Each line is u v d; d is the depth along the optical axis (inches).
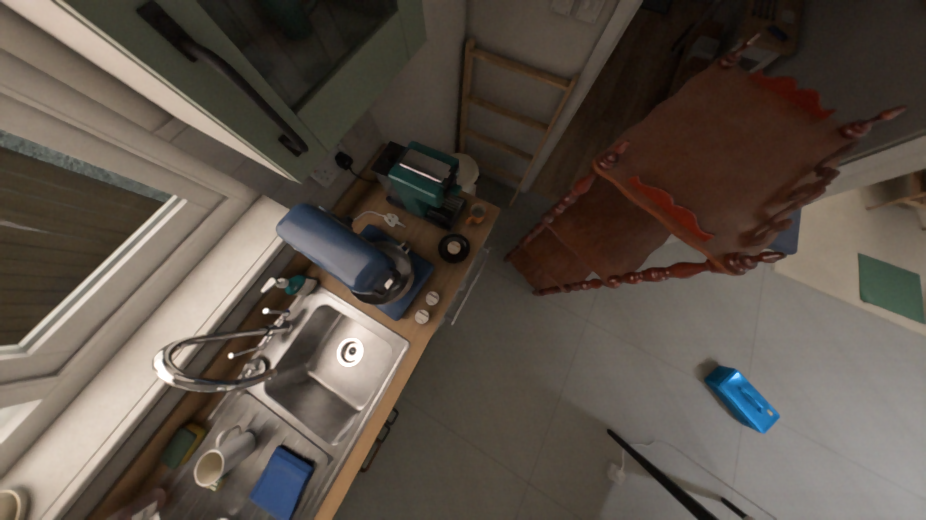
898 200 65.05
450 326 61.75
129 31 5.73
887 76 32.26
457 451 53.15
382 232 31.26
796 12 52.00
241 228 25.43
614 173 20.26
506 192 74.30
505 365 58.58
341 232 18.16
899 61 31.84
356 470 24.17
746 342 59.30
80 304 18.49
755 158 20.81
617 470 50.25
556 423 54.53
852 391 55.54
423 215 31.20
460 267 30.82
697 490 50.26
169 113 14.04
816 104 21.39
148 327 22.29
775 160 20.68
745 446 52.54
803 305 61.90
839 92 37.03
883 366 57.08
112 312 20.35
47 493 18.40
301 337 29.50
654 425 54.08
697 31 80.98
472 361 59.00
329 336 34.99
